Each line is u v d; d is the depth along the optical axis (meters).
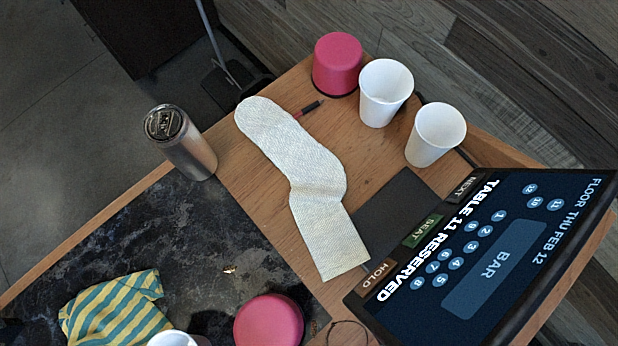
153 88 1.803
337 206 0.494
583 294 0.807
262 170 0.524
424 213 0.480
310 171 0.518
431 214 0.427
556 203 0.299
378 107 0.474
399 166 0.520
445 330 0.267
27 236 1.519
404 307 0.323
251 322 0.377
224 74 1.735
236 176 0.522
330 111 0.559
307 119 0.555
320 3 0.946
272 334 0.371
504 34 0.551
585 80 0.479
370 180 0.513
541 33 0.493
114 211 0.507
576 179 0.305
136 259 0.478
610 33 0.403
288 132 0.537
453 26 0.636
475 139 0.491
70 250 0.484
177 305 0.454
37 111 1.783
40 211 1.564
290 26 1.195
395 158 0.525
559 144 0.604
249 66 1.834
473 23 0.589
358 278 0.462
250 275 0.466
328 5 0.922
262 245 0.481
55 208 1.568
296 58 1.335
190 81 1.811
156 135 0.391
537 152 0.659
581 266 0.353
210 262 0.474
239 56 1.861
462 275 0.308
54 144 1.700
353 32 0.915
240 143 0.543
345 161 0.526
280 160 0.526
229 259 0.475
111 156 1.661
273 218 0.496
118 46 1.479
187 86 1.799
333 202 0.477
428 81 0.800
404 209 0.483
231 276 0.466
